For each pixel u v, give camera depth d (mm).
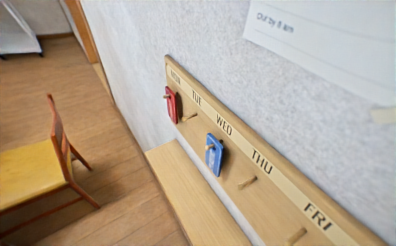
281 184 366
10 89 2679
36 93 2644
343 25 220
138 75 1026
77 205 1654
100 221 1570
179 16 489
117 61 1357
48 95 1311
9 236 1543
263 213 454
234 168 492
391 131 223
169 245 1463
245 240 604
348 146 260
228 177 537
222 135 483
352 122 246
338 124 260
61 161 1188
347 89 237
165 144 847
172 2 493
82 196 1446
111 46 1340
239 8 326
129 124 2051
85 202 1670
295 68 281
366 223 285
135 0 691
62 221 1576
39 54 3223
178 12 486
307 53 259
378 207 265
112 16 1029
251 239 595
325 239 330
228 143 472
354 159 261
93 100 2576
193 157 770
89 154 1998
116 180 1807
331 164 289
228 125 443
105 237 1496
